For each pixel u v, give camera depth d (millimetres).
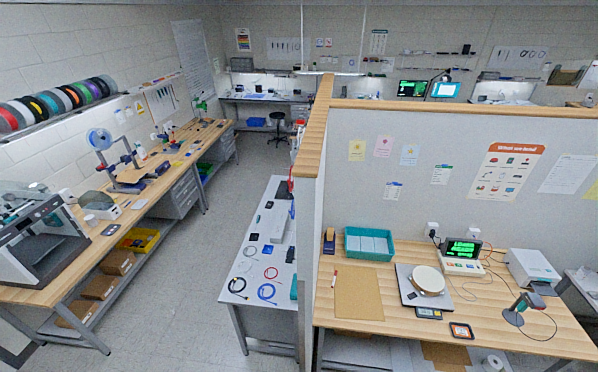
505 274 1752
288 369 2058
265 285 1674
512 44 4627
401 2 4438
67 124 2298
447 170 1619
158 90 3327
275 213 2266
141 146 3197
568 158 1478
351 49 4995
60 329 2140
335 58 5122
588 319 2233
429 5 4456
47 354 2144
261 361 2104
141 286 2667
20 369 2056
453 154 1553
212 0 4544
